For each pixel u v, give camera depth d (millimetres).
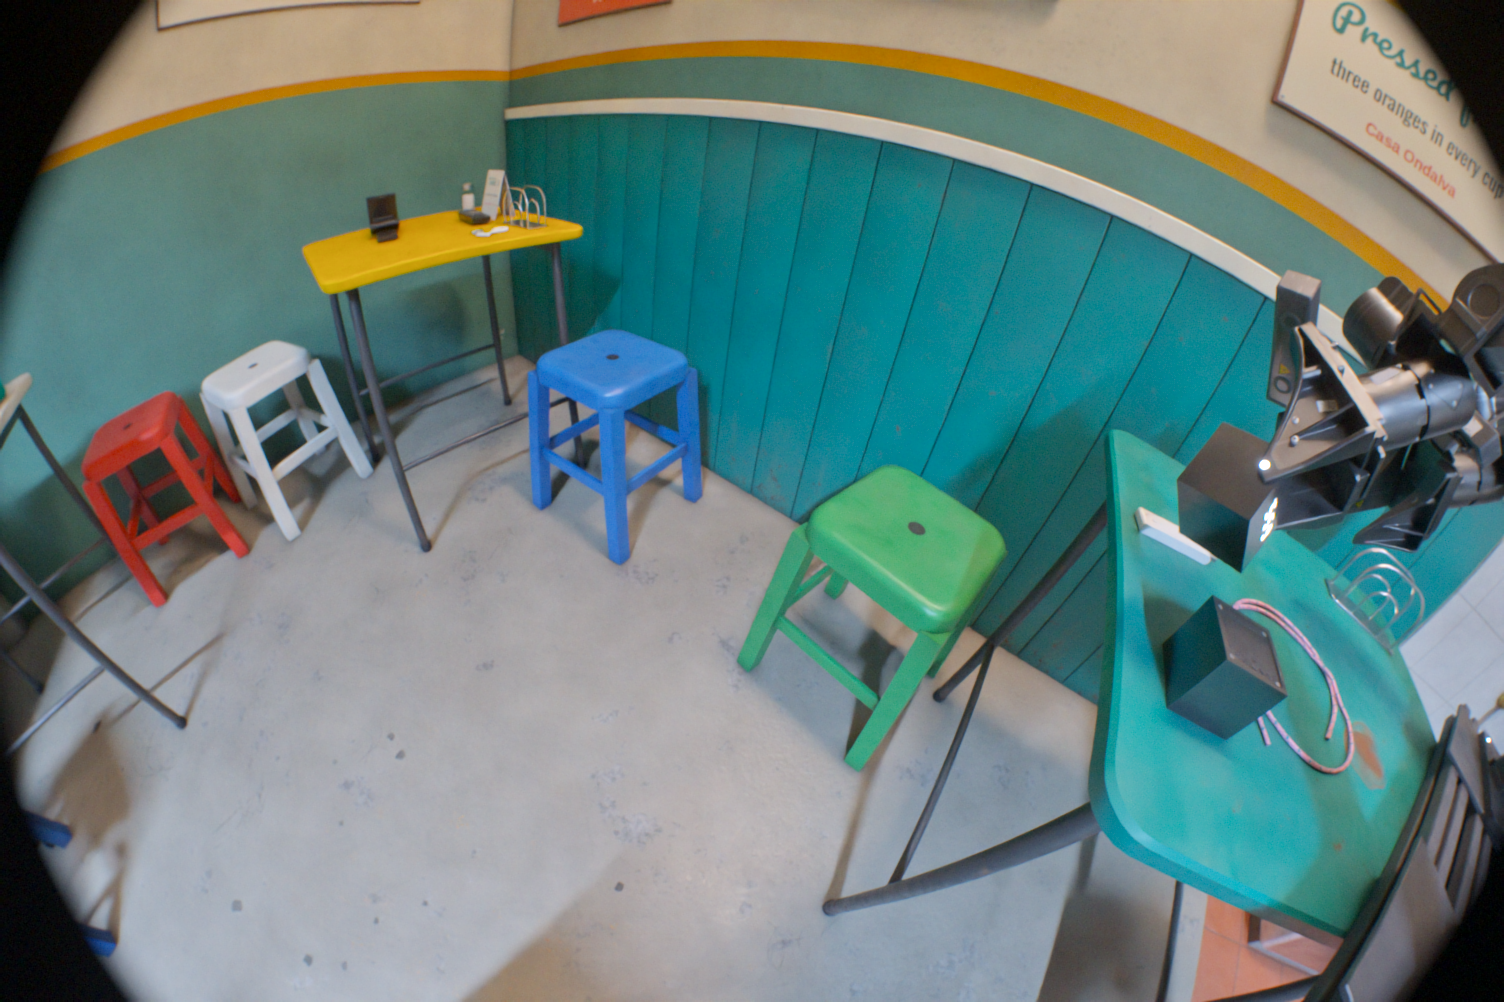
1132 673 261
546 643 972
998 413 902
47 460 346
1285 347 235
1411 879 86
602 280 1394
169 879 330
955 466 1018
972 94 628
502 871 616
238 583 838
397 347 1437
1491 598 297
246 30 450
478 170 1326
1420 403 137
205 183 607
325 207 962
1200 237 520
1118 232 607
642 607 1094
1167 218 540
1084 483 852
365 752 687
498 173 950
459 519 1183
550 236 908
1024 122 608
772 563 1268
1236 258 496
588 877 647
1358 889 124
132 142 362
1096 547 891
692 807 778
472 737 779
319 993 347
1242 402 591
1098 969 565
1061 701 1054
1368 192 301
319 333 1153
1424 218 246
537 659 939
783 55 759
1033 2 476
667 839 725
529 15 1000
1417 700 254
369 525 1095
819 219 917
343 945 425
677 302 1261
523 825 685
